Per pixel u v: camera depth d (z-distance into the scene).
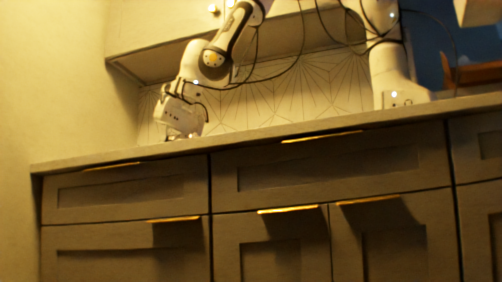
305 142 1.140
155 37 1.790
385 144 1.075
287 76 1.919
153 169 1.259
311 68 1.894
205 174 1.205
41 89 1.480
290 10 1.625
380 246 1.026
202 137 1.203
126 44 1.831
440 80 2.997
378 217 1.038
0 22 1.286
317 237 1.072
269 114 1.902
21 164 1.346
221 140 1.183
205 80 1.419
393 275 0.999
